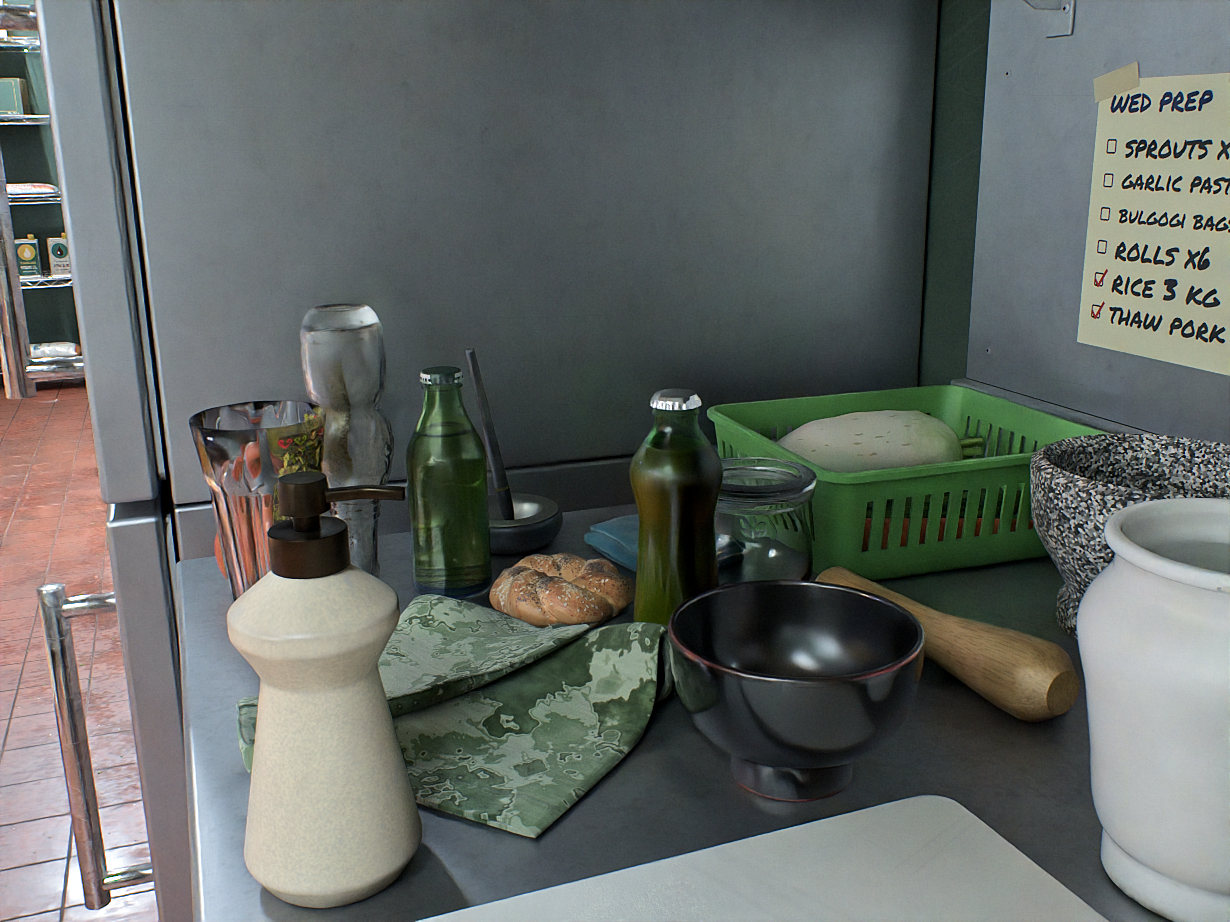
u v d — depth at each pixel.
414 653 0.673
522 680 0.647
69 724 1.003
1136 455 0.776
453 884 0.502
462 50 0.942
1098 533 0.677
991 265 1.051
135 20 0.859
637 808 0.556
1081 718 0.634
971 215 1.072
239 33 0.884
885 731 0.533
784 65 1.039
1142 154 0.875
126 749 2.403
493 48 0.950
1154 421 0.893
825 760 0.530
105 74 0.865
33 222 5.860
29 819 2.161
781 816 0.548
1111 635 0.456
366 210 0.947
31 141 5.770
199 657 0.725
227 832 0.542
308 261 0.942
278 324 0.946
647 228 1.032
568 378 1.042
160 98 0.877
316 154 0.924
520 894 0.495
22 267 5.584
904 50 1.075
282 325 0.947
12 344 0.916
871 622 0.602
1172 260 0.860
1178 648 0.432
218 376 0.940
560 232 1.007
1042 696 0.611
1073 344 0.965
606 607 0.759
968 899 0.463
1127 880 0.486
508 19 0.949
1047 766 0.587
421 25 0.927
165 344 0.920
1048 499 0.706
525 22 0.954
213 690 0.681
